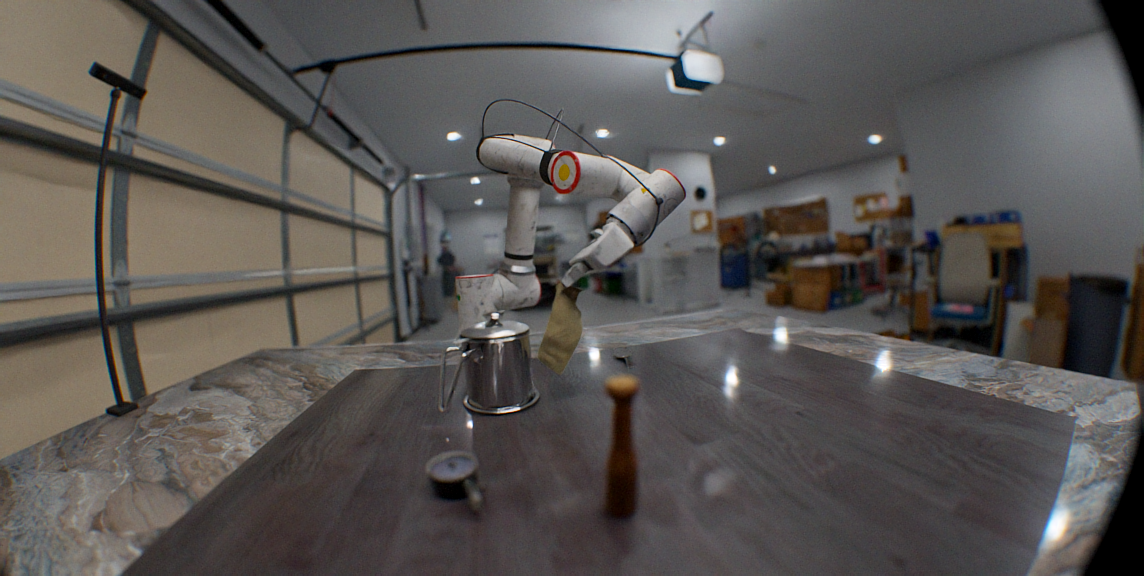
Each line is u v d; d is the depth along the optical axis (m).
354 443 0.426
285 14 1.509
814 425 0.354
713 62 2.038
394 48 2.236
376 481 0.339
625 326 1.150
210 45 1.005
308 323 2.085
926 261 2.473
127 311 0.637
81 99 0.389
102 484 0.168
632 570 0.205
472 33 2.212
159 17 0.592
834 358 0.561
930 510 0.141
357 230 3.180
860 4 1.395
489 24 2.124
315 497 0.291
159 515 0.177
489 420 0.514
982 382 0.264
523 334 0.563
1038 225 1.058
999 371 0.260
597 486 0.328
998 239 1.340
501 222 10.954
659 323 1.143
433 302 6.047
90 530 0.099
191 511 0.206
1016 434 0.136
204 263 1.116
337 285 2.613
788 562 0.169
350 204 3.006
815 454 0.294
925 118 2.184
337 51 2.090
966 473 0.148
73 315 0.430
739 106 3.598
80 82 0.365
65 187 0.395
